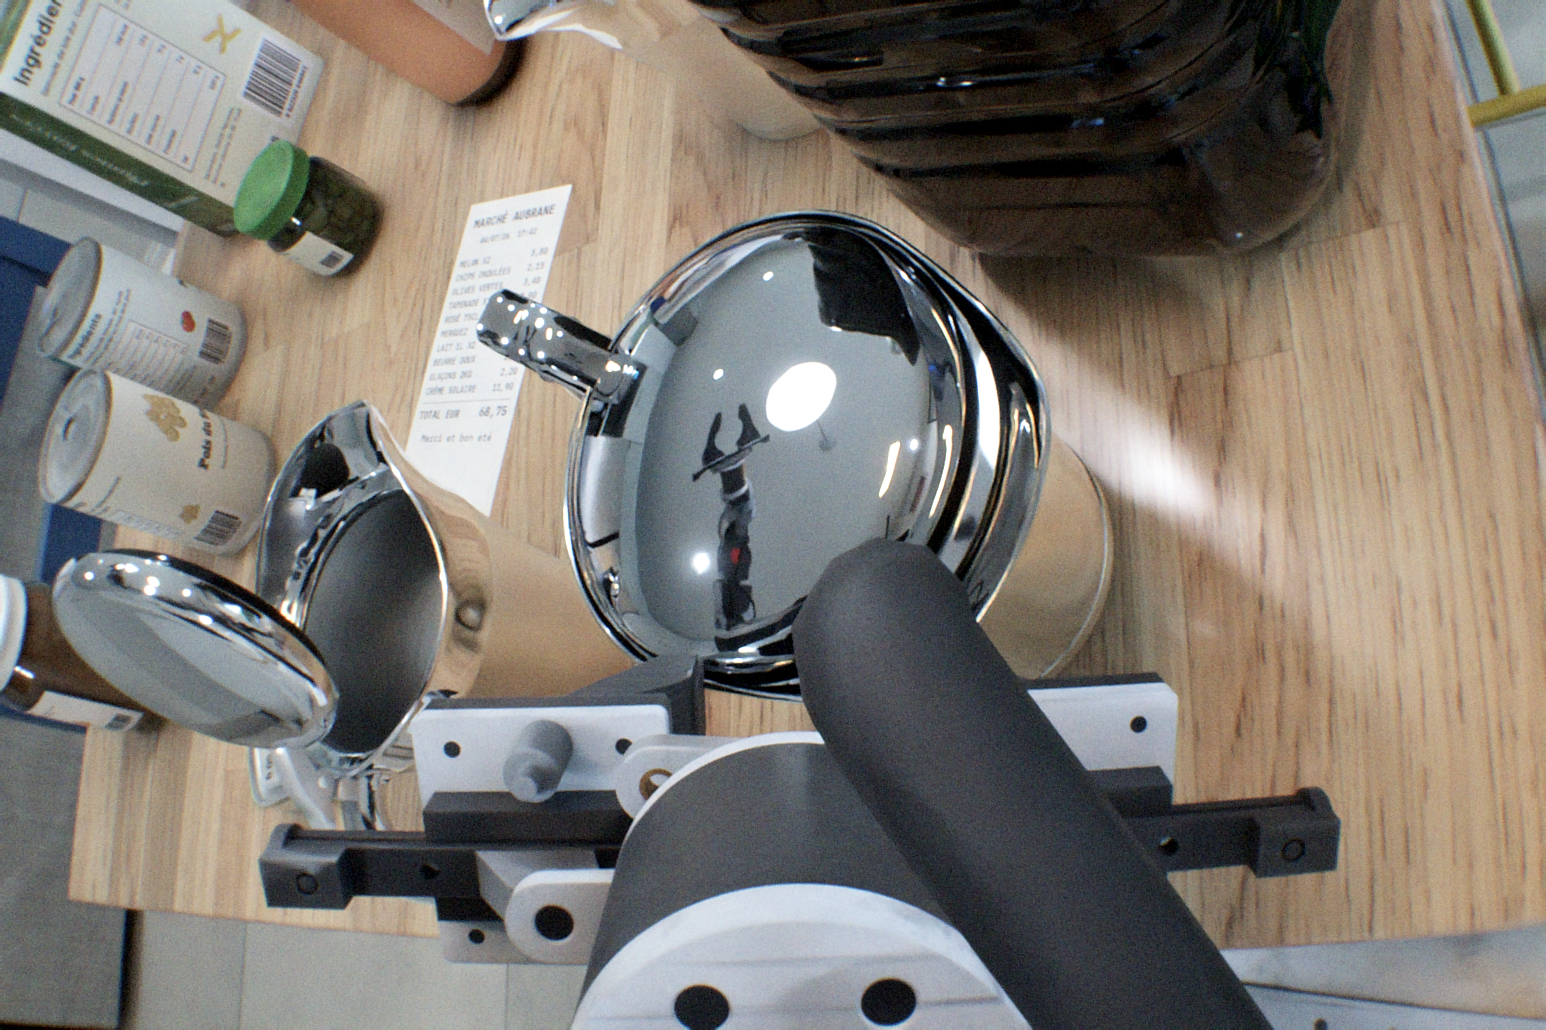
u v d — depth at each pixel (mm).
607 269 561
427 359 623
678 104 567
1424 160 357
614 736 205
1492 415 327
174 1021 1870
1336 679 334
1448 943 524
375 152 718
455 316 619
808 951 129
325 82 789
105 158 698
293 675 345
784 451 278
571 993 1414
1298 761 334
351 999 1630
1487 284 337
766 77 474
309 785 386
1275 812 196
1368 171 368
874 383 274
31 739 1882
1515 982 500
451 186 657
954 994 130
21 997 1766
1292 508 355
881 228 294
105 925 1922
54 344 677
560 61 633
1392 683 325
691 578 288
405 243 668
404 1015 1562
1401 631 327
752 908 132
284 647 340
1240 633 355
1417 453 337
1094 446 399
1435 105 359
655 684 255
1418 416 340
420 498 397
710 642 285
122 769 703
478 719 205
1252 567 358
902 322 278
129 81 686
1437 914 300
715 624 283
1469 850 300
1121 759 205
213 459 648
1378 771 320
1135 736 204
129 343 686
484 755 206
